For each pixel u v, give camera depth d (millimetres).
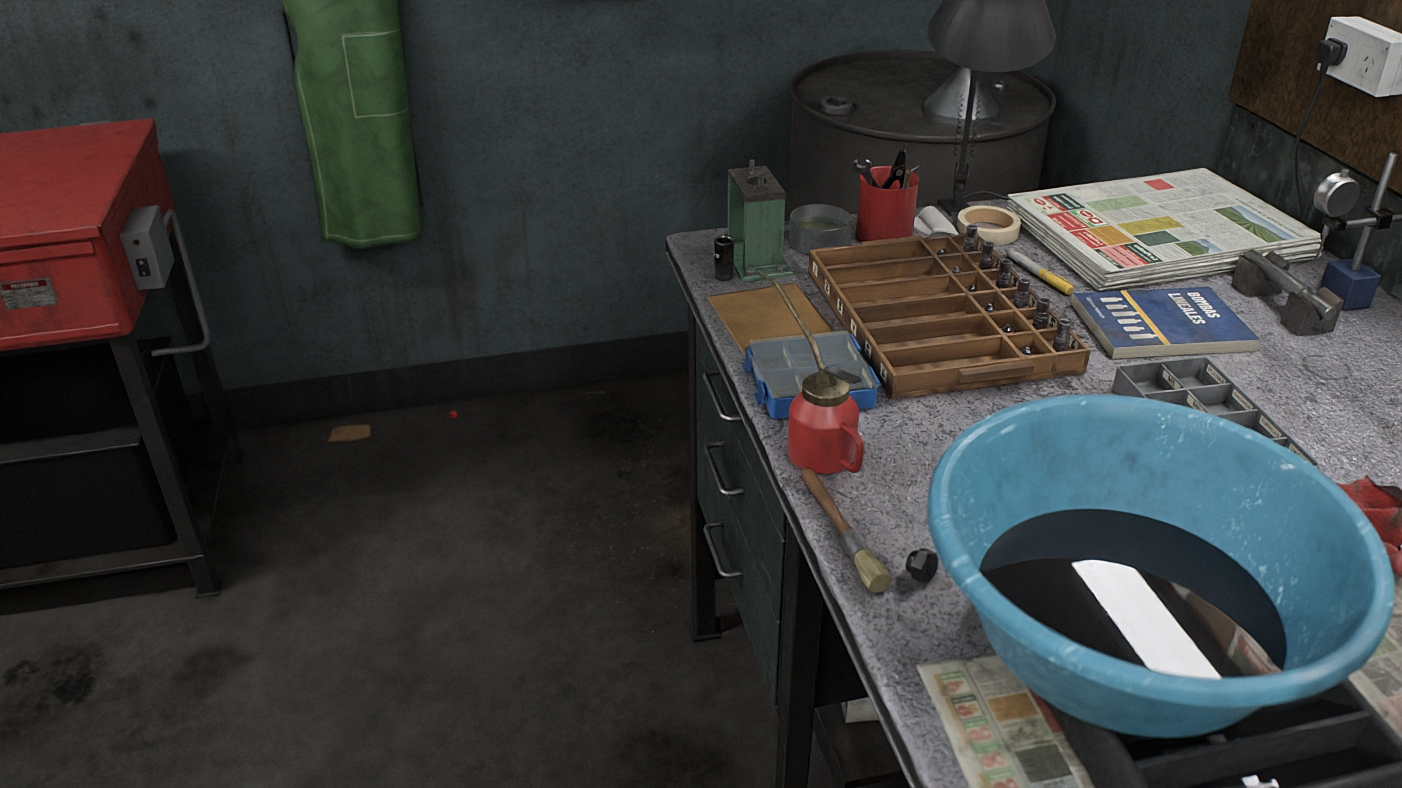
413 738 2047
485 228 2722
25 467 2147
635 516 2576
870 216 1719
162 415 2378
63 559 2289
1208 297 1568
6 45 2239
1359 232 1661
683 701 2121
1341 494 937
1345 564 903
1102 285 1608
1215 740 925
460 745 2035
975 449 1012
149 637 2256
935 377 1384
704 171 2777
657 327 2996
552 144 2645
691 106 2675
